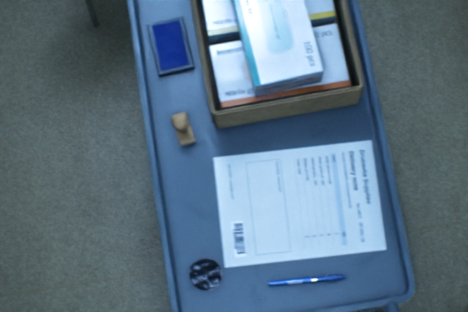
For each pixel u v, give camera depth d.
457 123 2.585
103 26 2.690
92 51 2.675
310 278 1.699
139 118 2.627
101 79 2.656
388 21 2.657
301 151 1.759
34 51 2.683
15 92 2.659
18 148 2.623
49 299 2.528
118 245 2.552
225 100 1.714
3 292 2.537
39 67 2.672
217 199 1.747
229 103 1.713
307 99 1.671
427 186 2.550
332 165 1.751
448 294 2.485
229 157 1.763
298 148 1.761
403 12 2.661
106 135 2.620
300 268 1.713
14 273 2.547
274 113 1.719
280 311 1.698
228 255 1.723
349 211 1.731
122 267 2.538
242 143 1.768
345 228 1.725
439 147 2.572
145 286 2.525
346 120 1.769
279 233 1.728
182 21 1.814
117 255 2.546
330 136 1.764
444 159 2.564
